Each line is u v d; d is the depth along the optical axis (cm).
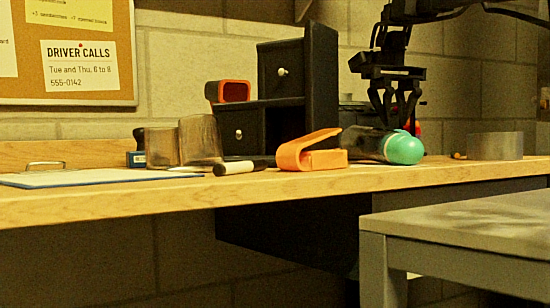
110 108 111.2
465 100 173.1
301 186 63.2
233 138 93.7
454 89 169.8
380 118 102.0
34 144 101.9
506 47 183.0
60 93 103.9
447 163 84.5
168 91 117.9
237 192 58.5
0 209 45.9
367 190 69.0
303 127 92.2
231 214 112.1
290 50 86.0
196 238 124.0
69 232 108.4
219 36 123.7
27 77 100.5
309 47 82.0
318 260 87.9
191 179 64.1
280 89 87.6
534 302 100.9
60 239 107.5
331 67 88.1
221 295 128.6
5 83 98.6
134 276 116.5
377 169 73.5
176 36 118.0
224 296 129.1
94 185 58.9
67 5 103.5
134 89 111.9
